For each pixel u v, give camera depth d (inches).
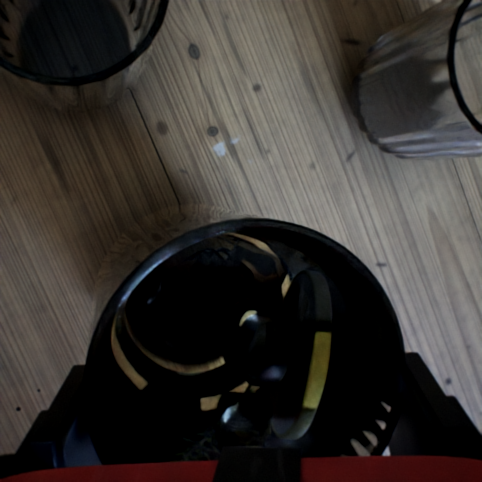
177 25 11.29
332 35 11.88
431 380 5.88
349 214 12.25
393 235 12.48
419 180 12.49
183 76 11.39
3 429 11.29
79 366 6.53
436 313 12.81
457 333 12.95
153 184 11.45
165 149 11.44
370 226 12.36
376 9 12.00
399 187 12.41
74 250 11.27
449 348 12.94
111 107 11.18
